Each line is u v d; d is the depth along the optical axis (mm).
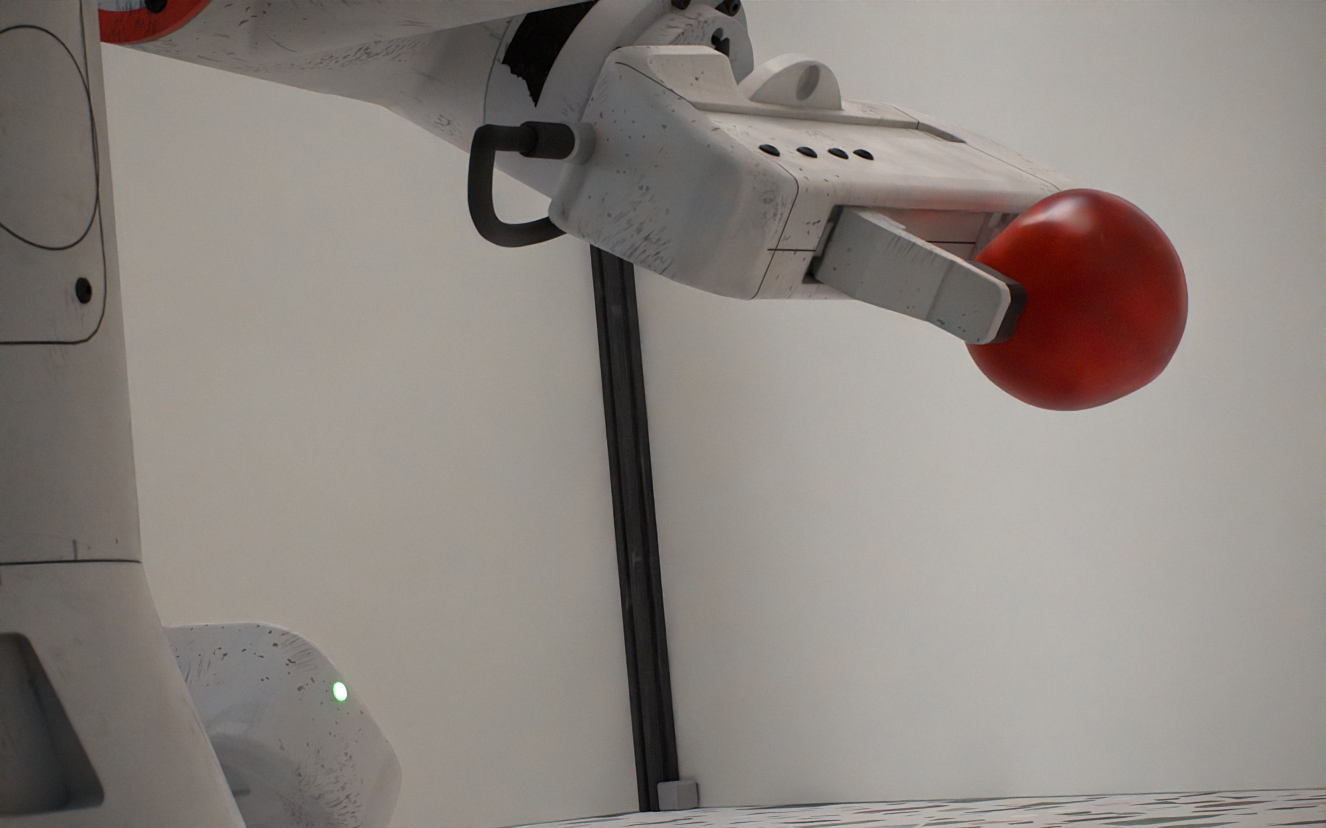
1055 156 2002
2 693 672
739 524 2247
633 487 2309
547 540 2292
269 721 1120
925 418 2099
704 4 1063
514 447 2285
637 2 1041
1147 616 1955
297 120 2220
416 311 2254
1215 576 1913
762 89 1026
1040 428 2019
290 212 2210
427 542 2242
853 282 970
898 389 2118
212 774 706
